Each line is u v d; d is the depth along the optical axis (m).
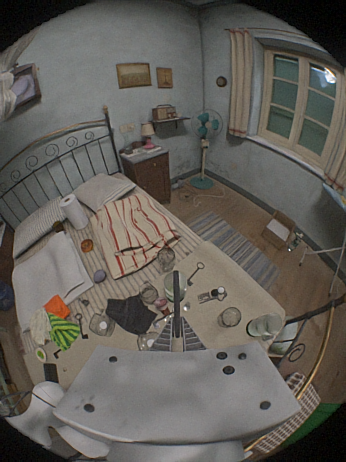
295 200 1.297
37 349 0.425
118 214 0.918
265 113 1.151
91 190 1.106
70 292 0.665
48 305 0.584
